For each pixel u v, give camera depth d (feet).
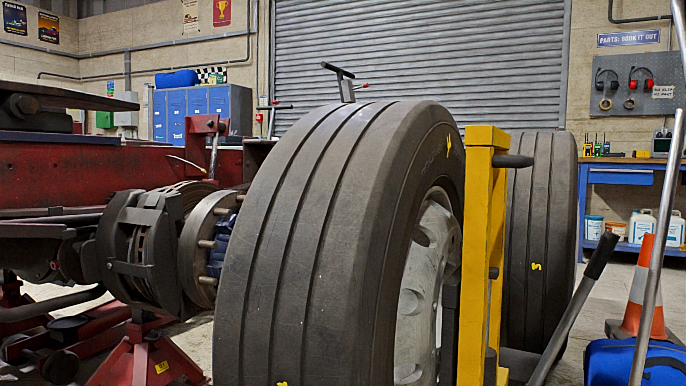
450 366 2.907
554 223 4.928
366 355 2.141
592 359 4.846
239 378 2.343
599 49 13.197
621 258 12.799
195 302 4.148
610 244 3.143
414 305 4.421
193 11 20.444
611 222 12.812
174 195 4.128
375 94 16.881
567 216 4.892
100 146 4.714
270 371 2.260
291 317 2.206
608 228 12.507
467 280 2.832
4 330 6.193
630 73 12.749
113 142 4.799
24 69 22.032
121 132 22.733
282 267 2.315
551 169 5.259
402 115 2.770
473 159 2.768
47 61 23.018
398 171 2.466
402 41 16.240
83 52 24.351
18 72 21.784
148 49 21.982
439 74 15.721
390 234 2.321
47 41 22.936
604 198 13.381
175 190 4.322
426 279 2.895
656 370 4.440
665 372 4.407
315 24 17.864
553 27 13.972
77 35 24.389
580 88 13.493
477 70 15.098
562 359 6.206
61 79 23.723
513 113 14.664
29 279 5.311
